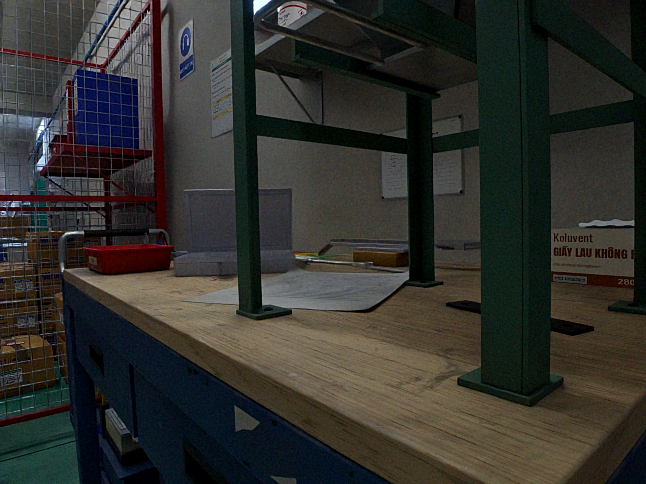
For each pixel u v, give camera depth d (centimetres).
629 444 17.9
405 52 33.0
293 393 21.7
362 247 83.2
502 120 19.0
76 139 187.4
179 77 190.9
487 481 13.4
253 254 40.2
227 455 29.8
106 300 54.9
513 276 19.0
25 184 869.4
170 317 38.6
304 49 32.4
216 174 165.8
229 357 27.3
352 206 106.6
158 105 197.6
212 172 168.6
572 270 51.6
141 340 42.9
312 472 20.8
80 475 85.6
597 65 23.1
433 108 86.4
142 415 46.6
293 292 50.4
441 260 86.8
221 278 65.3
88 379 85.7
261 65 111.5
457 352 26.5
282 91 128.1
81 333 75.6
